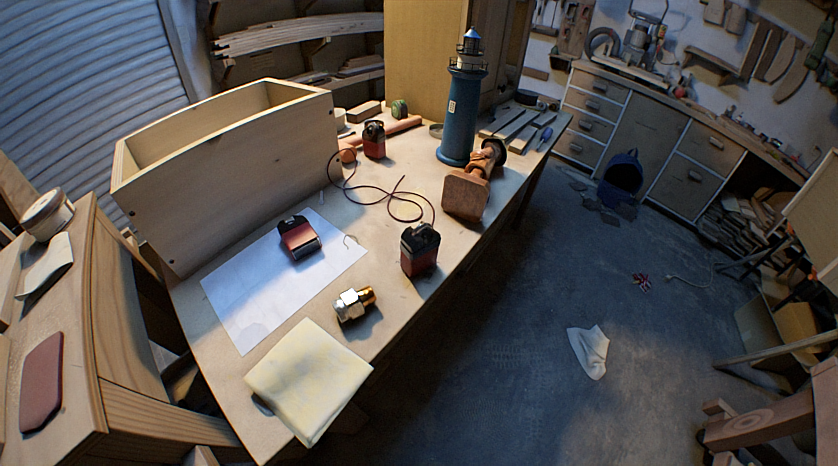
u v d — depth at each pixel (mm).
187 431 223
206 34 1231
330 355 292
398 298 368
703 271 1237
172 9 988
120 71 914
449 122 568
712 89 1247
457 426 779
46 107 626
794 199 565
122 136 1097
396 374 918
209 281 367
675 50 1320
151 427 169
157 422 185
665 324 1002
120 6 721
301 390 264
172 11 996
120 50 858
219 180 353
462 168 619
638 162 1518
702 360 823
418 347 999
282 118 392
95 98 859
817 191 423
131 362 214
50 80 590
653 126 1397
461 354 978
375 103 849
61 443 76
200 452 214
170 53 1110
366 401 773
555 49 1857
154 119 1231
